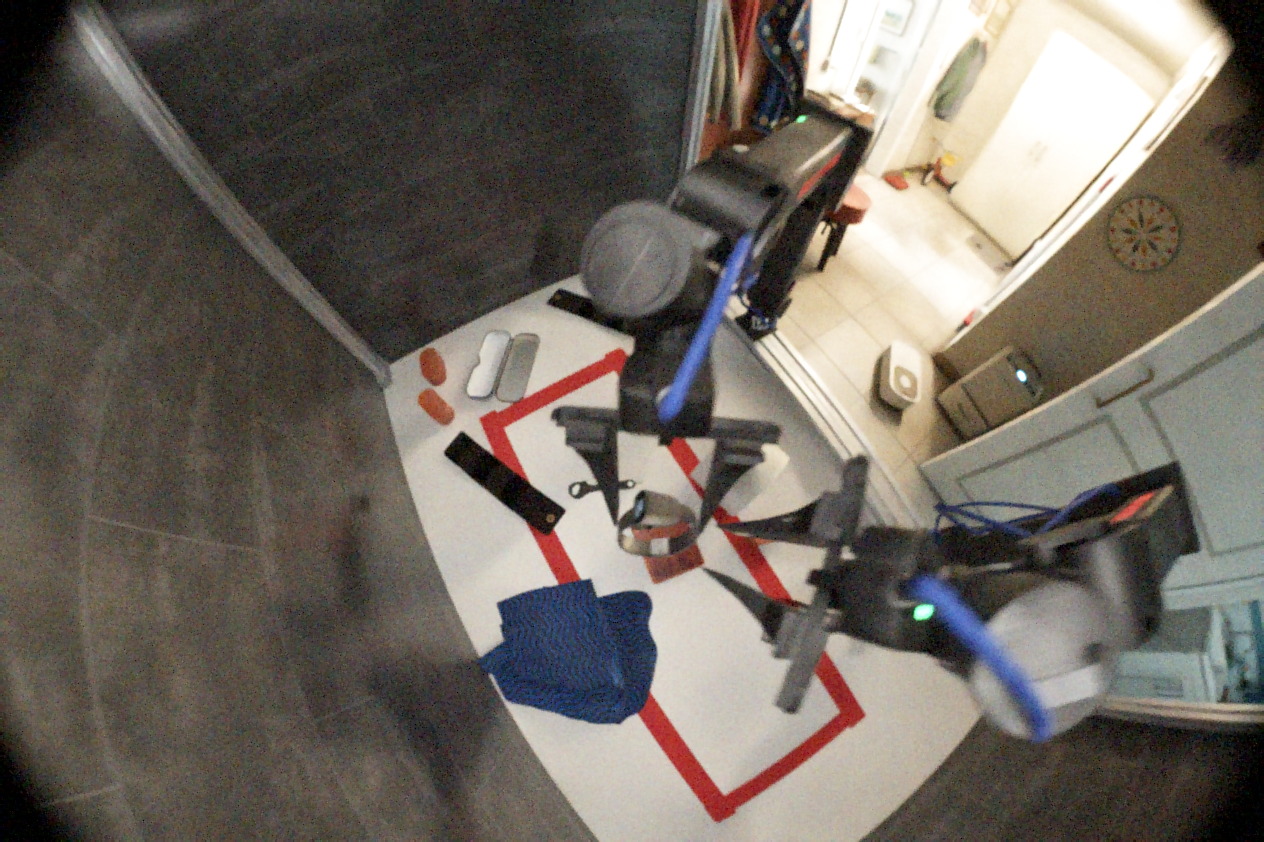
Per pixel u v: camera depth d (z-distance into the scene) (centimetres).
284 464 29.3
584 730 44.9
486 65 32.8
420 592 44.5
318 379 42.9
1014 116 149.8
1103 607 5.6
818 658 17.0
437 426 64.4
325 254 42.2
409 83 29.7
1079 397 65.4
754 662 49.4
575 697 46.0
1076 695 5.2
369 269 49.6
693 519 26.6
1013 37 114.6
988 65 153.8
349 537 35.4
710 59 42.8
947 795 31.2
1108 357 79.6
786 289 54.3
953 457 124.3
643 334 23.1
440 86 32.3
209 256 23.3
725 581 22.0
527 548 56.3
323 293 47.1
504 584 53.8
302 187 32.0
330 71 22.6
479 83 34.7
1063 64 84.8
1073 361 96.5
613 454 27.7
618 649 49.0
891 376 151.9
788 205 21.2
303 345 41.4
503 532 57.2
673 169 65.8
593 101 45.2
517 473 60.7
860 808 36.9
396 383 68.1
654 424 16.5
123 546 8.9
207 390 20.8
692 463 62.6
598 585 54.3
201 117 15.8
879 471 59.0
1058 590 7.0
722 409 66.9
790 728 44.6
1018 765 25.9
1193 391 29.8
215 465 19.6
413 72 28.7
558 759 42.6
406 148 37.2
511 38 30.9
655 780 41.5
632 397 15.7
